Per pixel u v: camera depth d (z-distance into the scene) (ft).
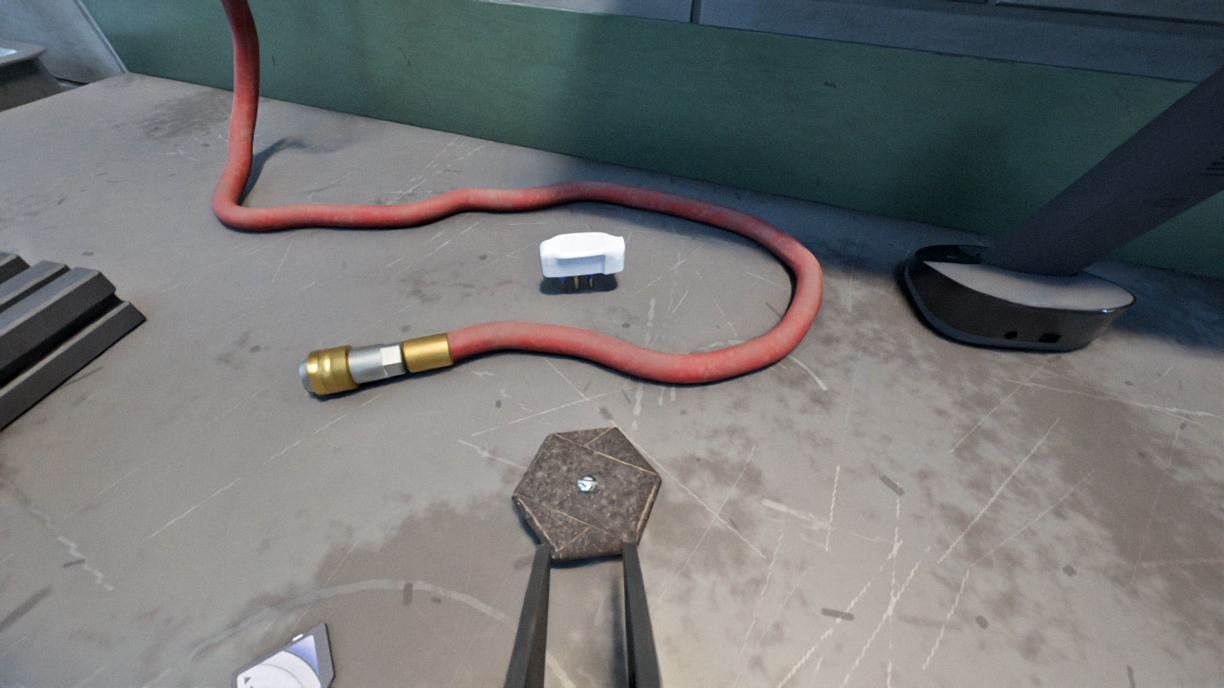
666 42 1.194
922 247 1.202
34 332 0.814
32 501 0.717
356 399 0.854
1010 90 1.027
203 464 0.763
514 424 0.824
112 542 0.678
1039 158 1.092
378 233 1.203
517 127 1.504
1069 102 1.007
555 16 1.242
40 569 0.652
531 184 1.383
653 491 0.677
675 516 0.718
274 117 1.668
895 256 1.174
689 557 0.677
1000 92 1.035
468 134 1.585
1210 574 0.673
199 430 0.805
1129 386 0.905
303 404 0.845
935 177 1.192
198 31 1.681
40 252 1.128
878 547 0.691
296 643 0.592
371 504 0.722
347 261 1.124
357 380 0.838
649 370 0.860
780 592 0.648
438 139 1.572
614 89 1.318
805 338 0.977
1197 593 0.656
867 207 1.300
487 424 0.823
